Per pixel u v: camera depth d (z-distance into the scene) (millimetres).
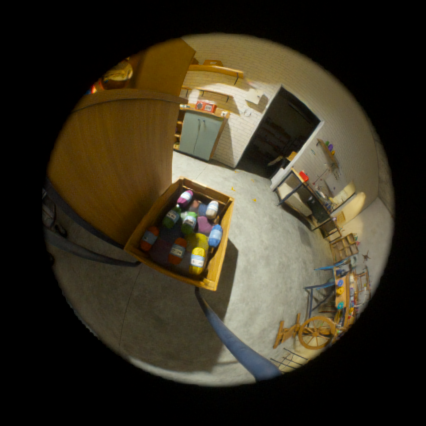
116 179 200
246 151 3602
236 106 955
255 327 397
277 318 464
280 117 2370
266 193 1791
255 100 759
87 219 106
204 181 1297
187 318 375
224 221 624
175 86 157
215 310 475
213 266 432
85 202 93
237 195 1371
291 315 478
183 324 330
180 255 382
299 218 1857
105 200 175
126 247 253
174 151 1573
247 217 1179
